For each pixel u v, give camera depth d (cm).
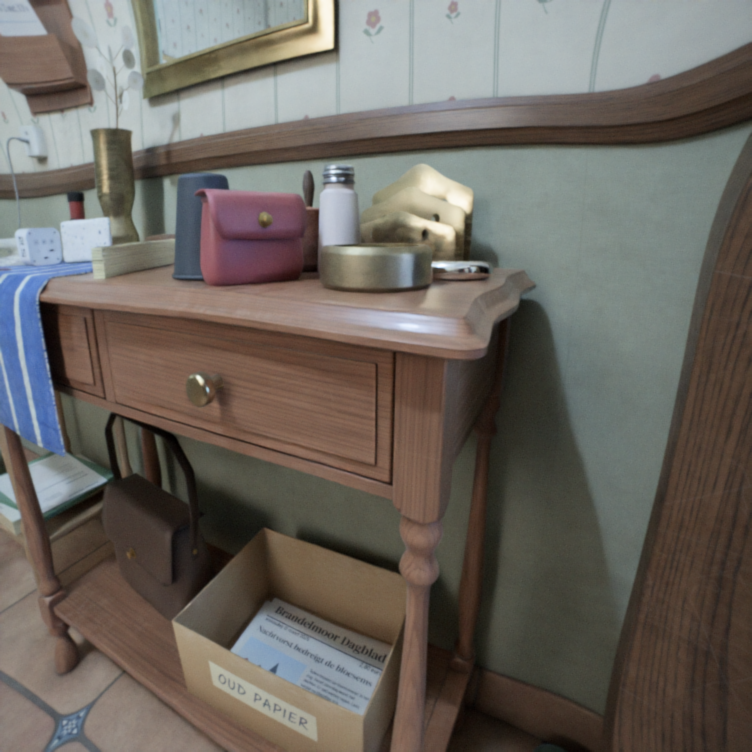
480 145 61.6
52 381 61.6
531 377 66.1
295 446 40.4
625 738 40.2
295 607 87.4
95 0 90.8
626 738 40.2
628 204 54.5
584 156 55.7
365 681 72.3
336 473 39.1
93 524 142.3
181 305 41.3
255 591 88.6
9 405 64.1
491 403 62.6
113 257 53.2
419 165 61.1
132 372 49.6
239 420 42.8
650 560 35.3
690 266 52.7
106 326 50.6
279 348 38.3
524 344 65.5
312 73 71.3
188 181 46.2
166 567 78.6
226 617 80.2
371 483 37.4
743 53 47.4
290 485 96.6
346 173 47.6
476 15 57.5
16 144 118.5
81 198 96.3
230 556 104.4
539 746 72.8
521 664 78.8
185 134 87.5
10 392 62.3
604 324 59.5
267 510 102.2
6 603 111.1
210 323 42.0
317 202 76.6
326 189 48.7
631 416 60.4
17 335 57.1
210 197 40.2
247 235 42.7
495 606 78.6
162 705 86.1
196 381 40.0
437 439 32.8
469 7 57.6
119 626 83.4
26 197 122.7
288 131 74.5
